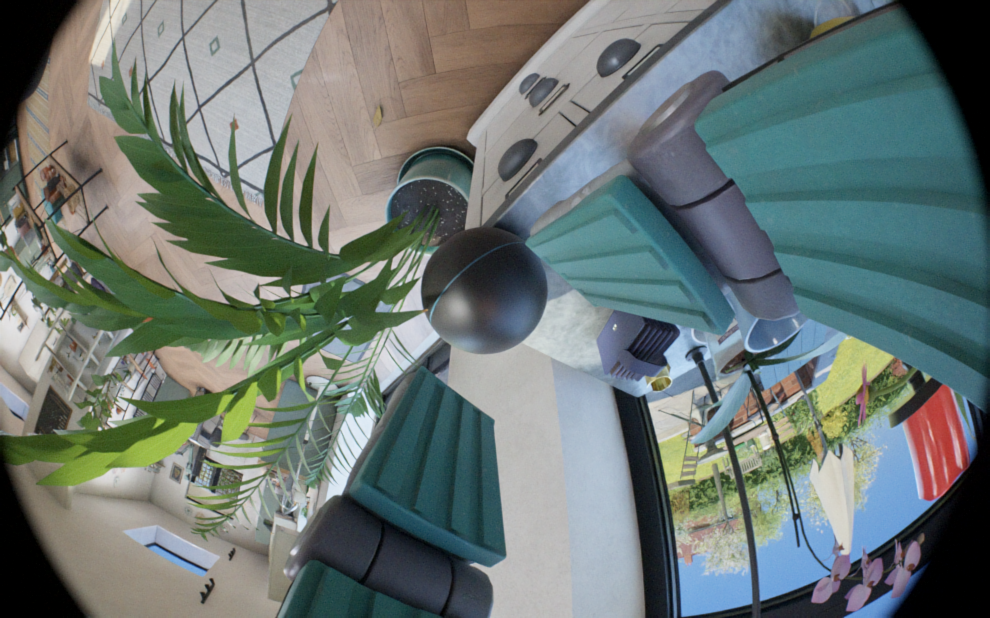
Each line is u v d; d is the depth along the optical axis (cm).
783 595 12.9
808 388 199.8
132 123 7.8
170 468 289.4
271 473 201.2
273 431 205.1
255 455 41.5
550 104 40.8
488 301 21.4
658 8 24.5
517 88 73.9
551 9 62.4
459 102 88.6
